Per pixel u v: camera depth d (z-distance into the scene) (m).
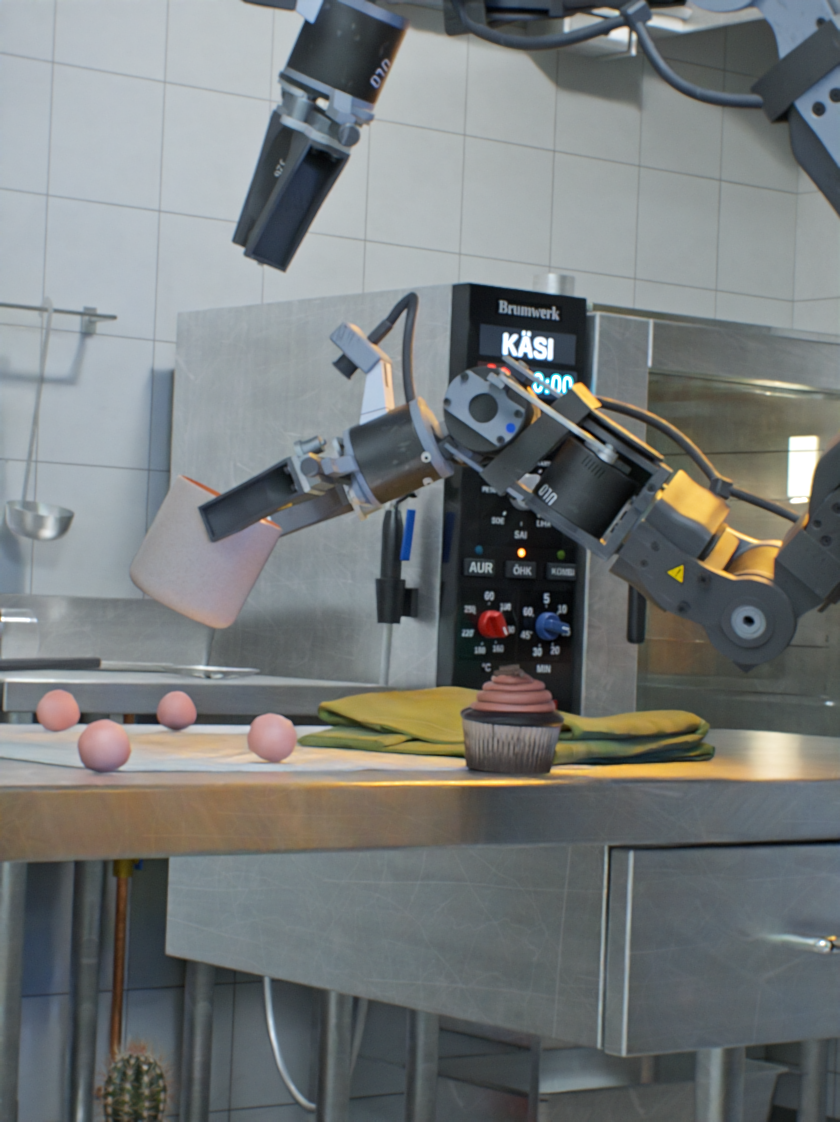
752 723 4.391
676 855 1.753
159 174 4.327
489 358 3.753
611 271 4.914
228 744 1.928
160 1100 3.570
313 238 4.511
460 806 1.634
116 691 3.393
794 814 1.807
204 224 4.380
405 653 3.802
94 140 4.253
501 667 1.766
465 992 1.847
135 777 1.552
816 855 1.832
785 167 5.181
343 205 4.548
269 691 3.535
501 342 3.765
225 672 3.616
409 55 4.629
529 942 1.799
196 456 4.219
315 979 1.977
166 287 4.337
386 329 1.866
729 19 4.769
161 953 4.344
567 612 3.845
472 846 1.641
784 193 5.180
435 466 1.837
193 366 4.236
